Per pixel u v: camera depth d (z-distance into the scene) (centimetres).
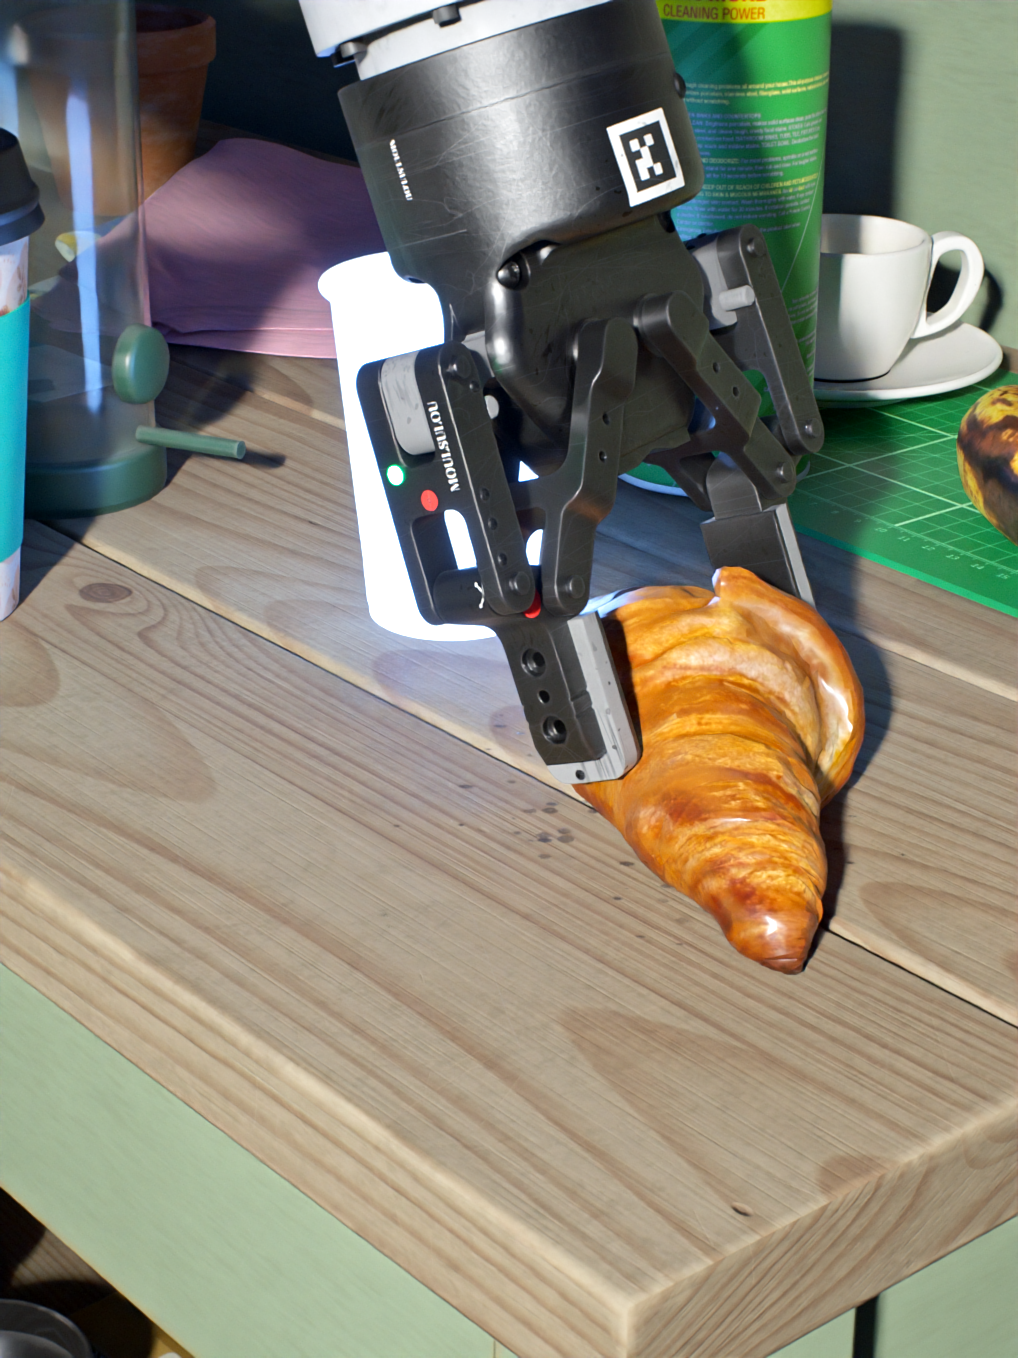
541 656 58.9
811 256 82.4
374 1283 59.7
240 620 75.5
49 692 70.4
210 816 63.6
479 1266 49.3
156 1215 67.6
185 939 58.0
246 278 105.5
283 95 140.1
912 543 80.1
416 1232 50.8
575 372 59.0
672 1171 49.8
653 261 61.8
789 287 81.9
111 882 60.4
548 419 58.5
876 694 70.5
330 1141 52.5
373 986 56.1
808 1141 50.7
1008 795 64.8
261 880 60.5
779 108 79.3
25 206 70.2
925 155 106.5
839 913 59.2
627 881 60.6
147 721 68.7
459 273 57.9
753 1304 48.3
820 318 91.7
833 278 90.9
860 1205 49.6
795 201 80.9
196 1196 65.5
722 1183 49.4
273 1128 54.2
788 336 65.8
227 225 108.8
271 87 140.7
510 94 56.5
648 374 61.1
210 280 104.9
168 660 72.4
